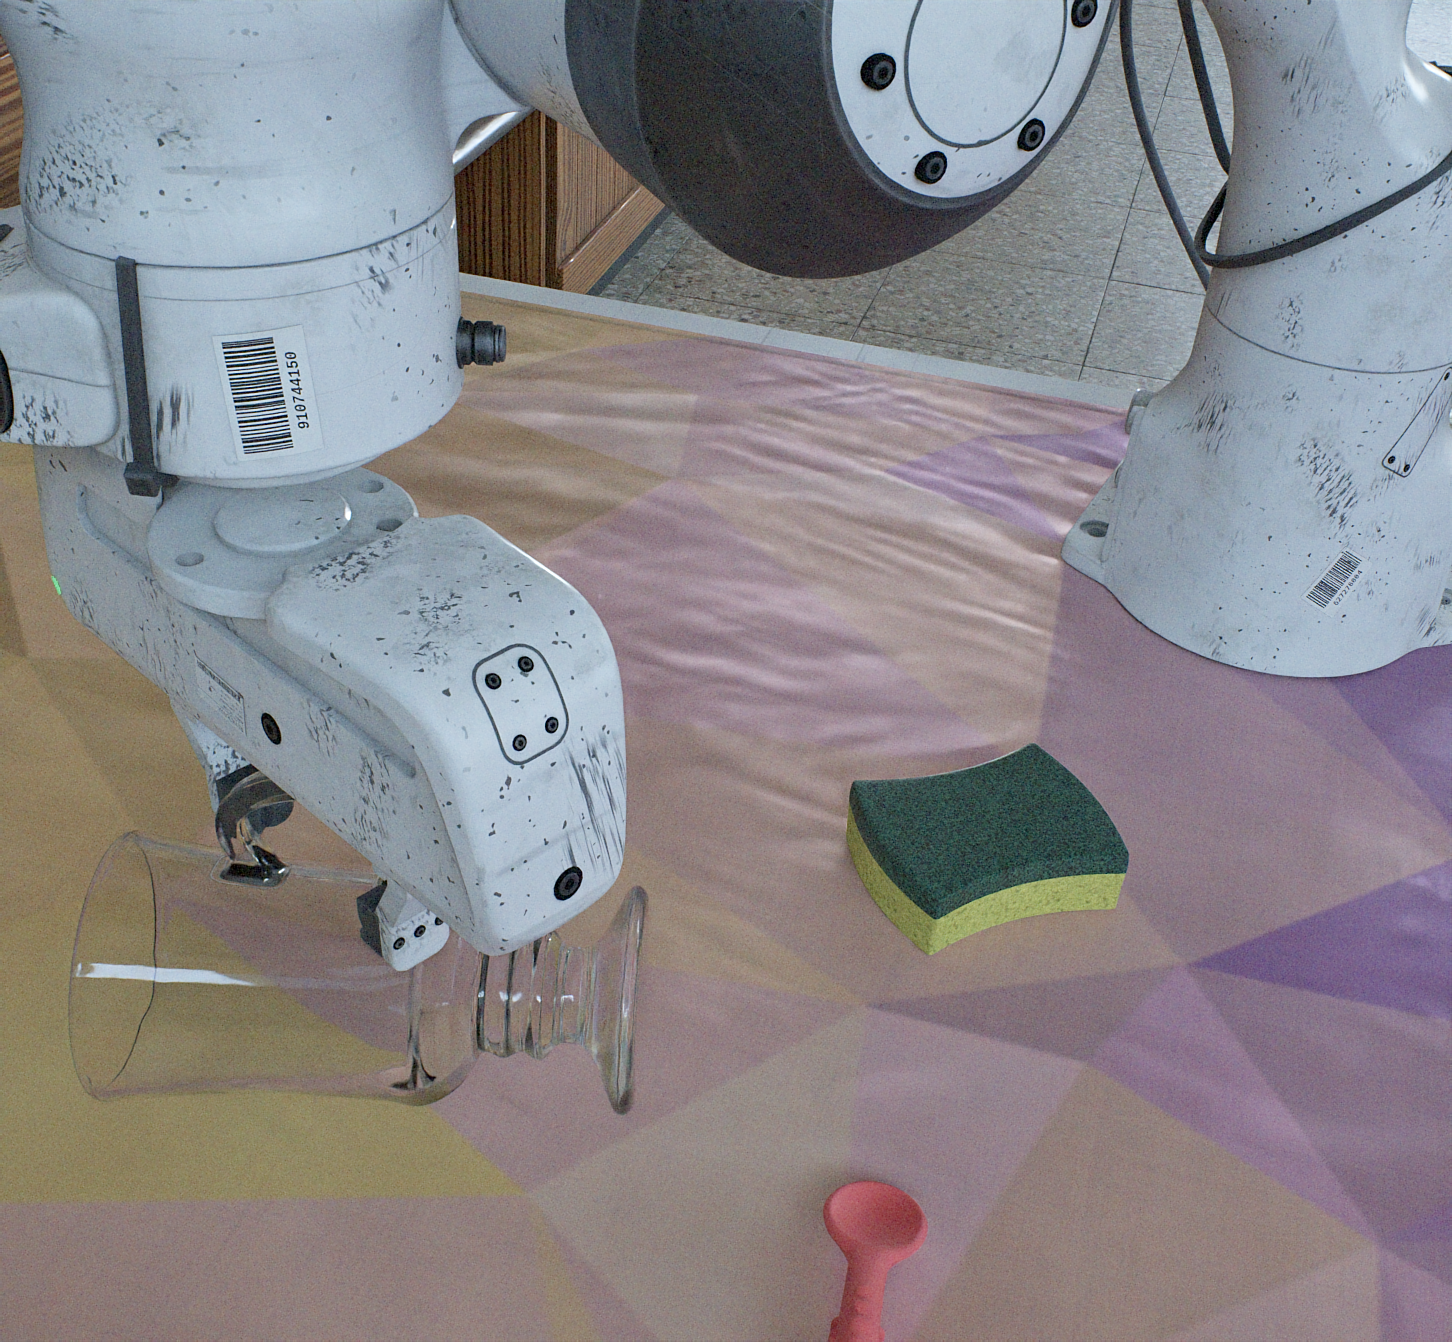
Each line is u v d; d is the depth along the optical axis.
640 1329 0.514
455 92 0.375
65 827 0.676
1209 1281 0.537
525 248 2.866
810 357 1.036
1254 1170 0.572
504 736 0.369
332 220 0.347
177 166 0.335
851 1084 0.593
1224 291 0.755
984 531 0.887
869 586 0.841
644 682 0.770
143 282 0.346
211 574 0.406
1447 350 0.733
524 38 0.342
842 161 0.301
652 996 0.621
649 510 0.887
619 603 0.818
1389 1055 0.616
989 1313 0.525
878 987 0.630
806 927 0.652
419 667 0.365
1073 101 0.325
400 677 0.363
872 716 0.758
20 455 0.900
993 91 0.304
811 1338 0.515
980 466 0.941
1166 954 0.650
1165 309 3.371
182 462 0.368
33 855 0.663
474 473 0.908
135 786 0.697
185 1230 0.534
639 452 0.934
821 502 0.902
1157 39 4.814
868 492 0.913
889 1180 0.562
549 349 1.028
